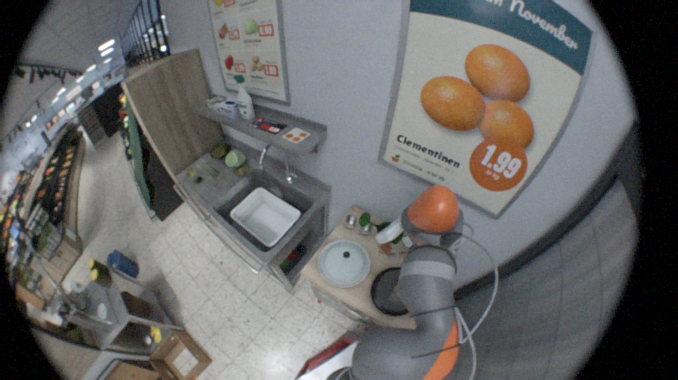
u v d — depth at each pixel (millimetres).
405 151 769
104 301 680
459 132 571
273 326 1410
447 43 411
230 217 1425
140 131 1802
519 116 384
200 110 1246
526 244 576
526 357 204
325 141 1033
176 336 1052
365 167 982
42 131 3442
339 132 936
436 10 358
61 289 305
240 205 1370
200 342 1212
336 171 1137
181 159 1459
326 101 858
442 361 215
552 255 379
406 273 386
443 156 669
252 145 1547
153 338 997
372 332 327
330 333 1370
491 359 367
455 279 1076
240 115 1117
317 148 1107
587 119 178
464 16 319
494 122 461
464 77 447
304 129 979
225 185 1361
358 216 1103
